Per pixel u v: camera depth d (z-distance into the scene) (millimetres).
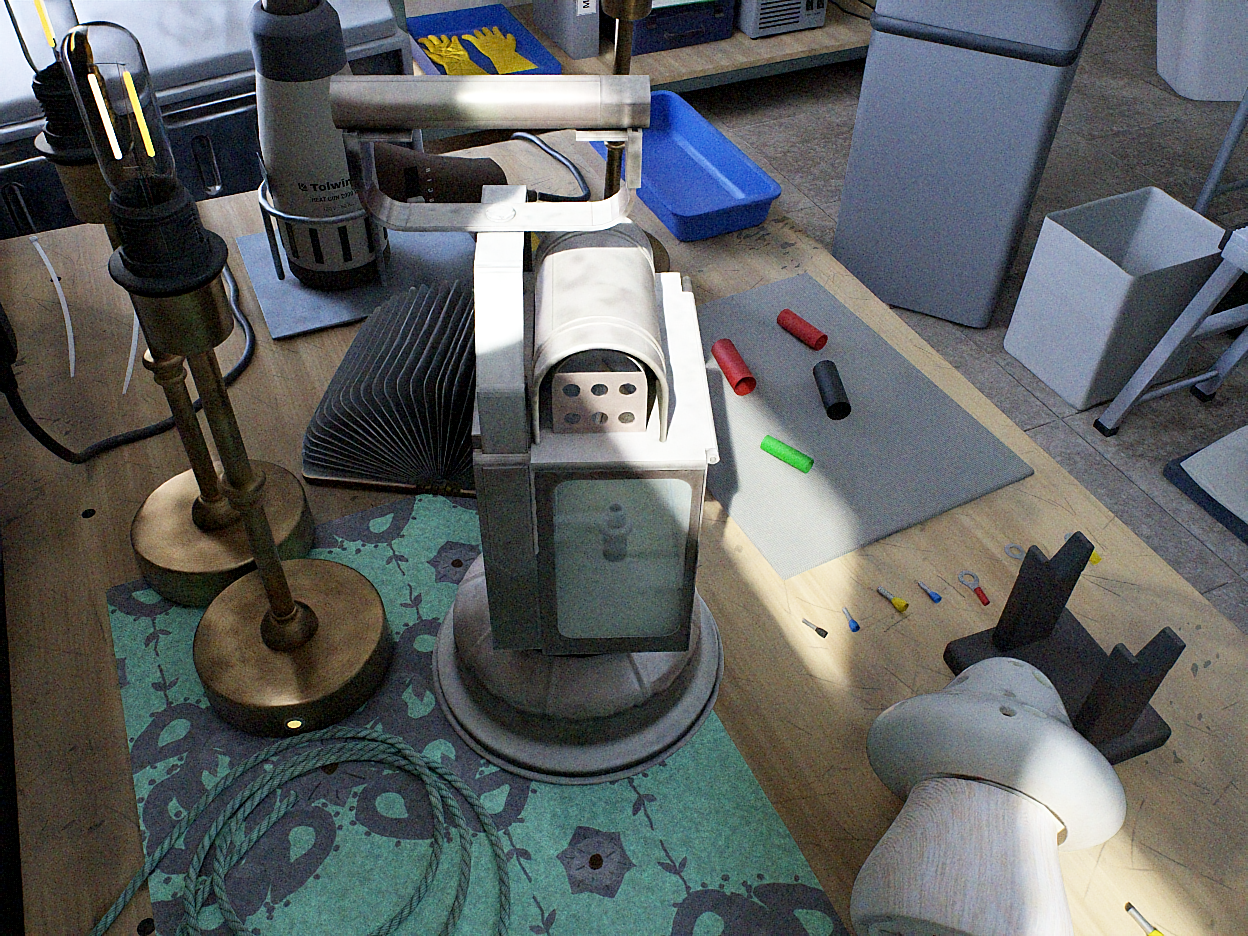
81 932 472
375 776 527
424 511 658
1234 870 503
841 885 494
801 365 768
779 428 718
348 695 541
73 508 659
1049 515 670
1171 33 3142
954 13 1921
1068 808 437
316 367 764
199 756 533
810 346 776
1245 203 2741
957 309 2293
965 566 638
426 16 2887
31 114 1070
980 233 2161
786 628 602
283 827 506
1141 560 644
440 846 495
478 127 365
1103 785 430
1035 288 2132
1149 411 2132
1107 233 2183
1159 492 1965
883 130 2118
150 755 533
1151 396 2046
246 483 477
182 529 608
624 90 358
